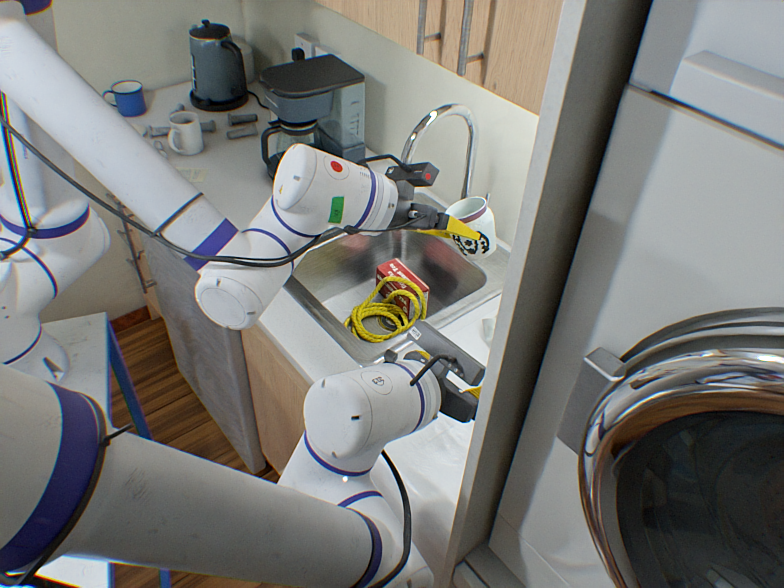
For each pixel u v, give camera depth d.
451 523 0.966
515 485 0.791
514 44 0.867
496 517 0.870
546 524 0.770
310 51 1.789
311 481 0.787
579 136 0.477
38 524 0.347
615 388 0.523
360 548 0.658
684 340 0.467
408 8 1.005
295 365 1.218
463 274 1.482
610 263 0.527
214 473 0.495
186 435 2.137
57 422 0.361
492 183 1.462
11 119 1.016
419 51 0.963
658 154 0.451
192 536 0.459
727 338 0.434
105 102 0.840
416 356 0.939
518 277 0.549
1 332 1.135
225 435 2.075
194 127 1.698
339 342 1.241
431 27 0.982
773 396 0.403
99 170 0.835
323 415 0.752
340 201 0.919
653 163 0.457
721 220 0.434
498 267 1.433
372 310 1.550
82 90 0.817
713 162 0.422
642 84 0.437
